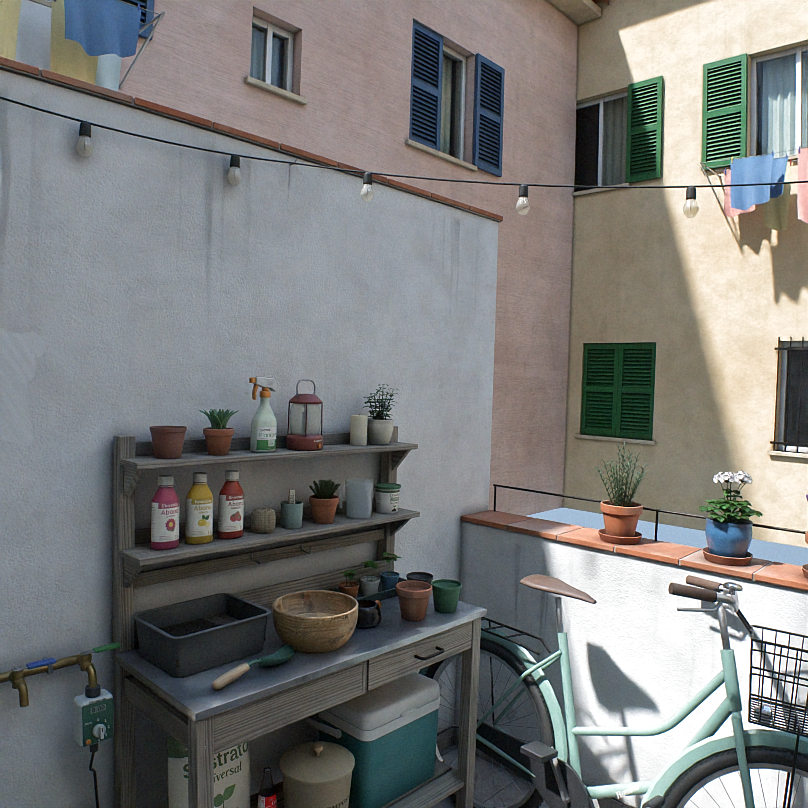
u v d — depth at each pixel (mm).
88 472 1808
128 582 1813
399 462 2549
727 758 1825
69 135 1725
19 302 1662
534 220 8274
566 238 8831
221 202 2061
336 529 2217
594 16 8600
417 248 2703
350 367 2475
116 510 1828
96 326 1806
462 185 7251
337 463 2451
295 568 2333
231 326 2109
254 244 2155
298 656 1862
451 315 2873
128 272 1862
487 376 3074
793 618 2059
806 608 2033
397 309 2637
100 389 1822
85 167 1761
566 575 2624
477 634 2300
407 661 2052
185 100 4911
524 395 8279
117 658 1814
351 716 2123
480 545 2915
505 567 2824
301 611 2060
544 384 8595
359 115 6147
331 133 5922
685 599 2299
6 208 1627
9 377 1653
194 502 1901
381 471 2587
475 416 3024
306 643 1861
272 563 2262
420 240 2713
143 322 1901
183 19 4858
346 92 6022
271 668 1777
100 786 1857
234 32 5171
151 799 1972
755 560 2300
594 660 2538
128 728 1853
